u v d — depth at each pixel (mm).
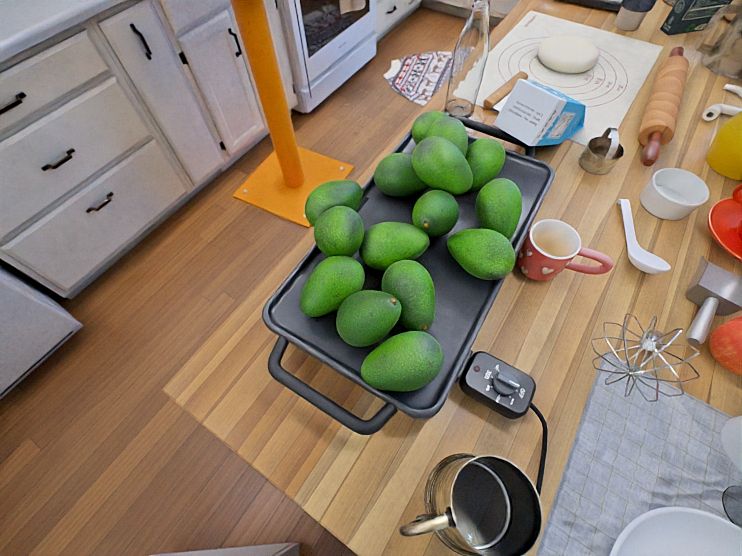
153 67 1377
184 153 1662
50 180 1267
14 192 1197
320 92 2197
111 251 1586
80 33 1153
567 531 424
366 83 2417
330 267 470
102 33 1207
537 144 647
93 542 1171
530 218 579
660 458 461
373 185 635
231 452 1296
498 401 458
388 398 443
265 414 500
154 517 1202
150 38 1322
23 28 1040
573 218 662
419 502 444
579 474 454
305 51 1929
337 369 464
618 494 442
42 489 1251
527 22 1016
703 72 880
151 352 1494
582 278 598
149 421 1357
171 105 1505
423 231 513
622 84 860
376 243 500
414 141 656
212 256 1732
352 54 2260
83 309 1603
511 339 547
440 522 329
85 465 1286
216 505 1215
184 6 1362
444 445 475
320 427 490
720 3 923
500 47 954
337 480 458
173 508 1214
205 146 1740
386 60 2551
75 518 1206
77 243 1447
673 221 653
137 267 1710
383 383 418
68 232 1399
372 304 423
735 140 657
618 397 499
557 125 653
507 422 488
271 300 515
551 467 460
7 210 1204
